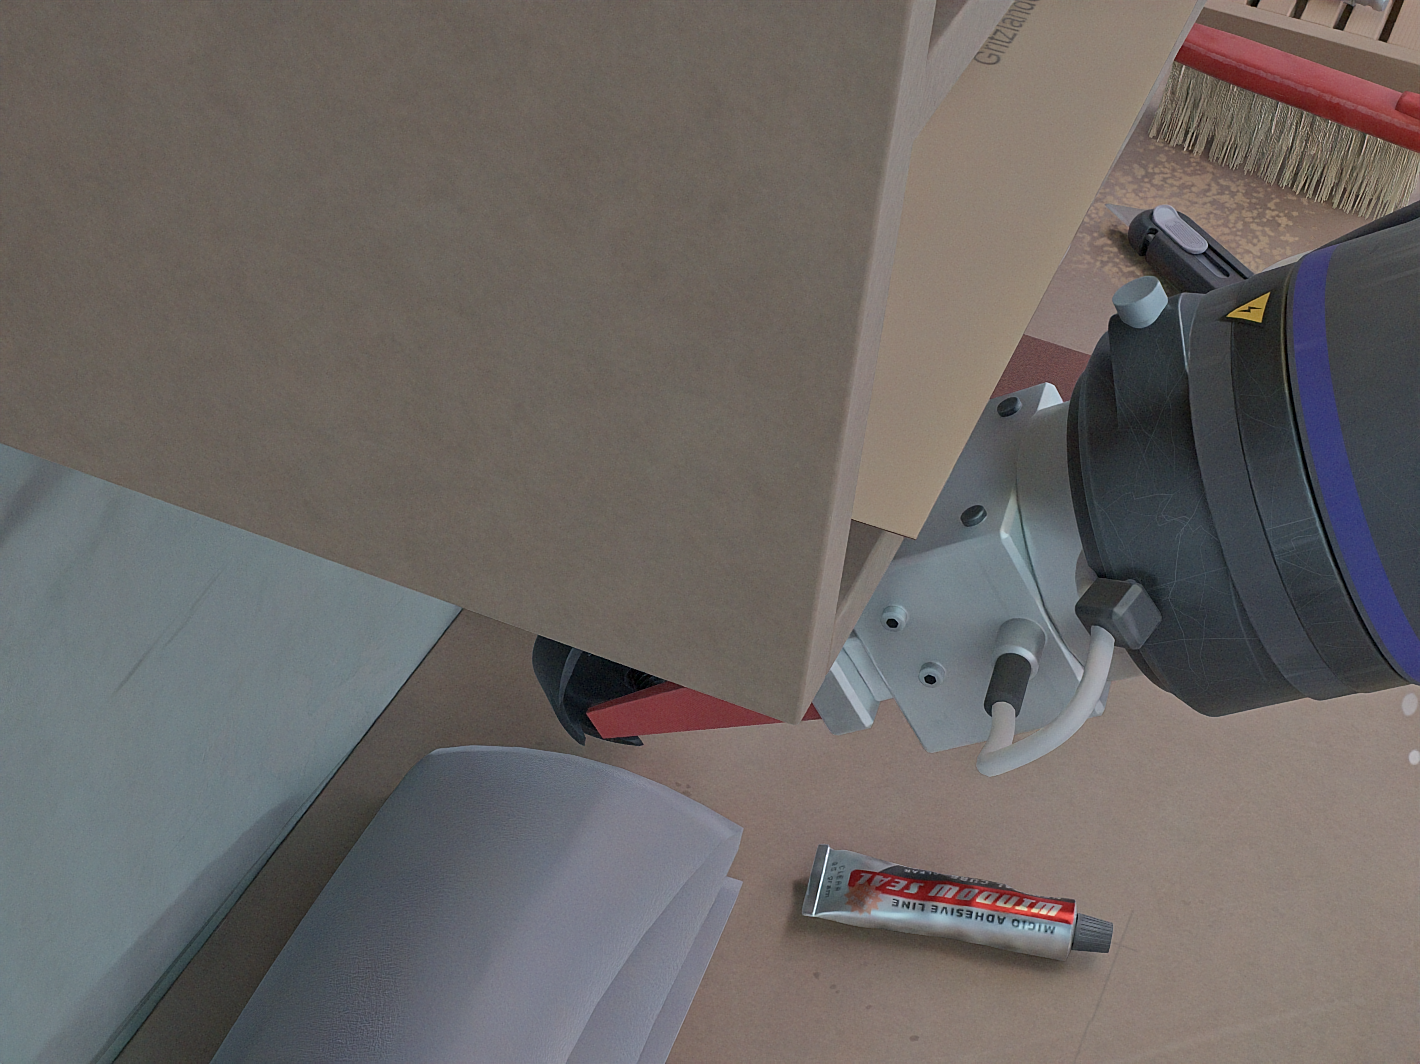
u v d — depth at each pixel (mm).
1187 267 1224
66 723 704
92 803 736
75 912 749
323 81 393
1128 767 964
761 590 421
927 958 878
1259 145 1365
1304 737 987
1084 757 967
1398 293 483
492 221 396
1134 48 591
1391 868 934
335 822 903
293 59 392
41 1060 759
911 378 474
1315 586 490
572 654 602
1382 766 978
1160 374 509
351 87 391
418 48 381
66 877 735
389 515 447
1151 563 505
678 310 392
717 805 928
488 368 416
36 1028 748
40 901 724
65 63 413
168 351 445
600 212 386
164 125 412
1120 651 537
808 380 390
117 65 408
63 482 657
